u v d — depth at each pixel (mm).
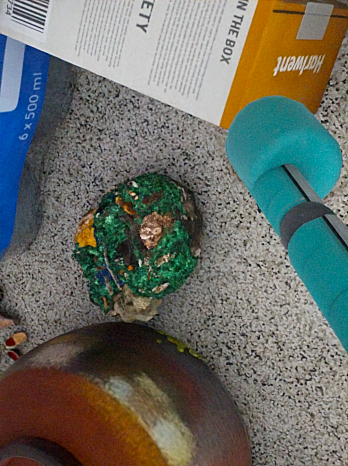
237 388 329
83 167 348
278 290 308
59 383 303
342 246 145
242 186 306
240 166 179
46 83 317
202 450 297
